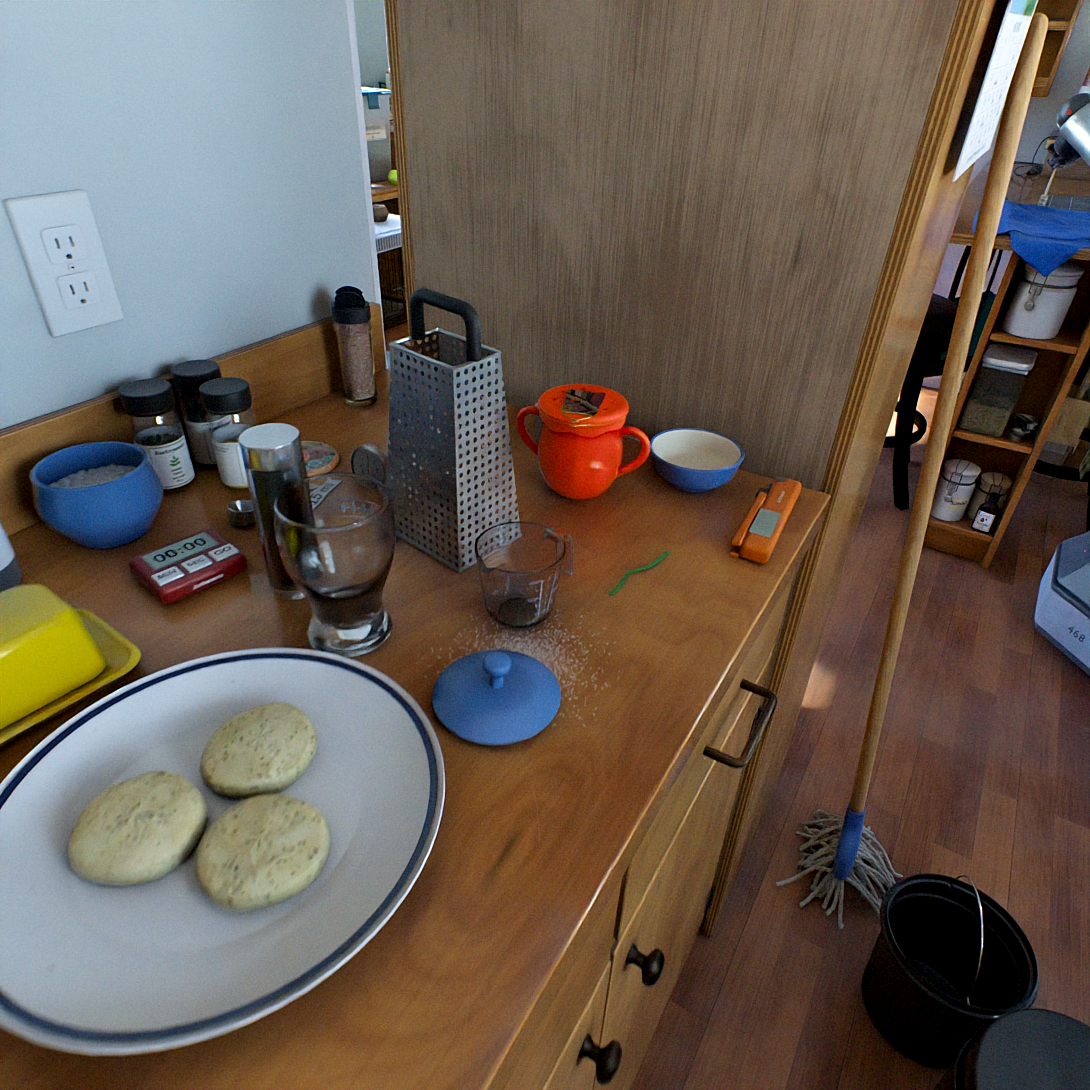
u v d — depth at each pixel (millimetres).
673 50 715
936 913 1253
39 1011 357
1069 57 2758
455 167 891
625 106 760
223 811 459
